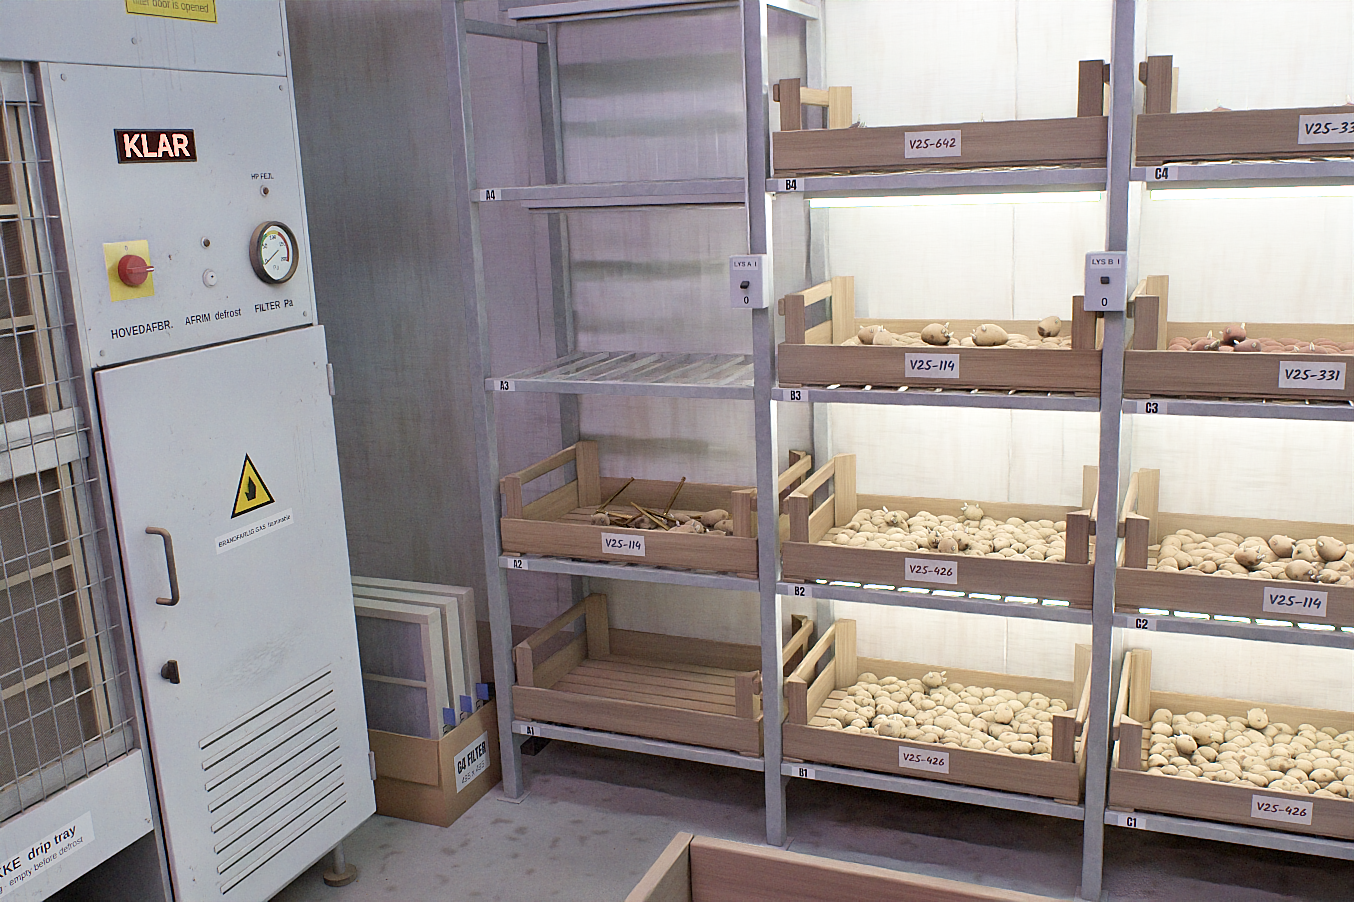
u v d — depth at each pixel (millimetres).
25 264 1805
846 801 2849
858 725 2651
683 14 2784
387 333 3287
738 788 2930
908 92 2635
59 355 1865
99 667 1967
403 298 3243
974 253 2658
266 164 2222
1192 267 2498
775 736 2608
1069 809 2395
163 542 2023
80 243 1861
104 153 1893
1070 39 2489
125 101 1924
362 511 3454
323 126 3219
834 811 2808
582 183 2834
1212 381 2133
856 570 2462
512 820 2827
